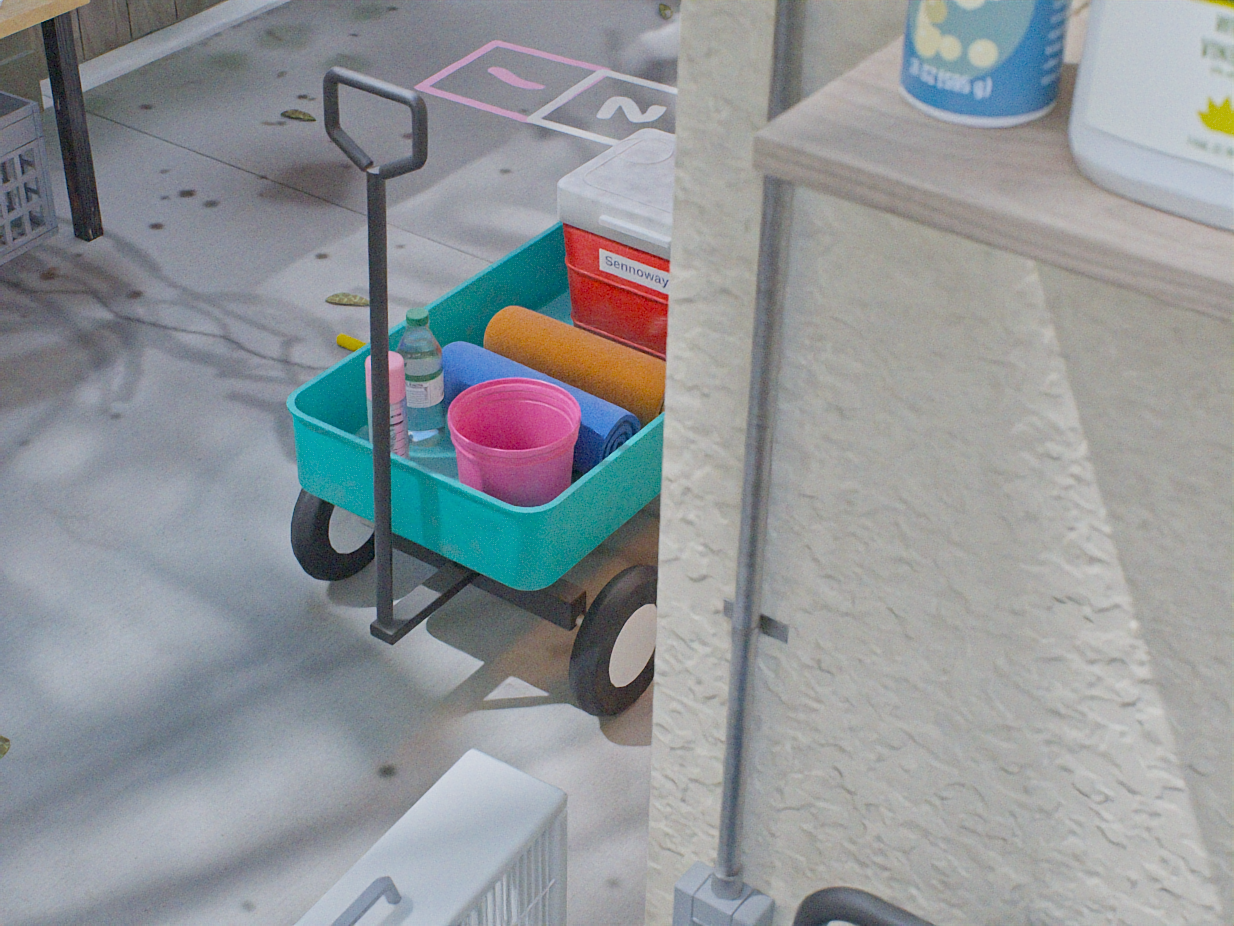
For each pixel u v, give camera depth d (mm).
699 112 1184
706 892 1499
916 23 891
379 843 1717
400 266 3657
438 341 2816
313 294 3568
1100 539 1159
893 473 1228
